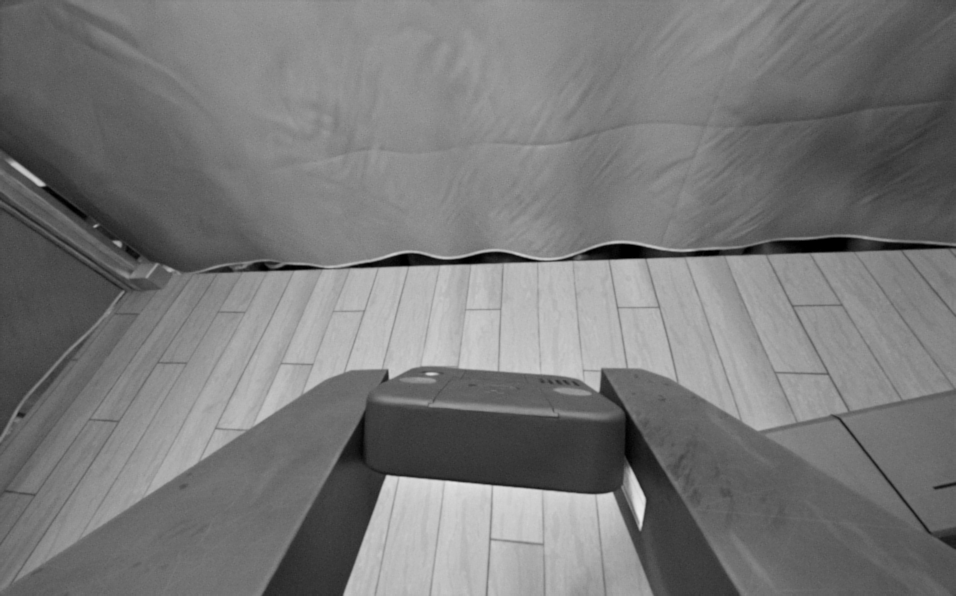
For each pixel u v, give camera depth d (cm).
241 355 54.9
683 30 33.9
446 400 7.0
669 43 35.0
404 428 6.9
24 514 45.1
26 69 41.8
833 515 5.1
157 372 55.4
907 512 8.6
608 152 44.1
